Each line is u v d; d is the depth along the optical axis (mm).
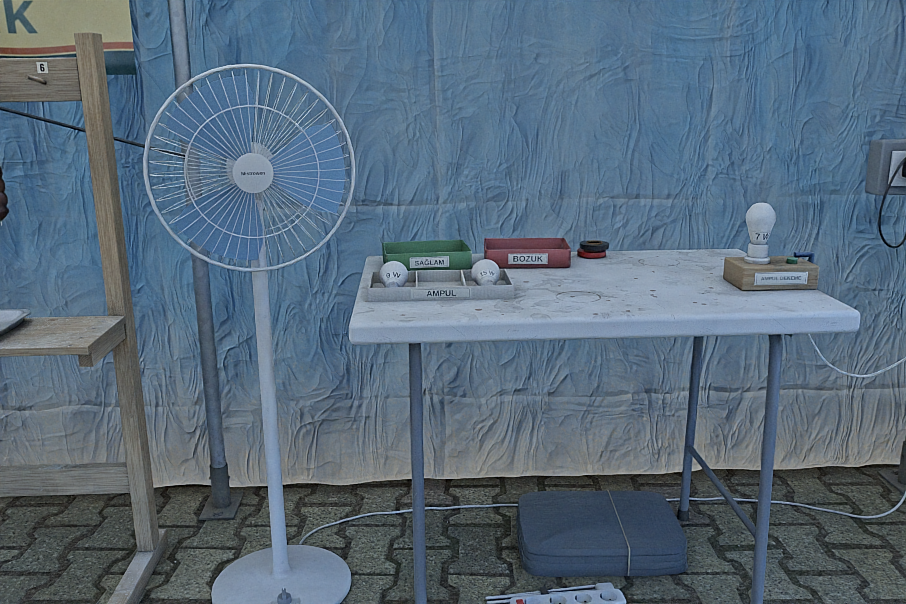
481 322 1513
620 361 2381
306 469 2415
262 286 1765
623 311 1556
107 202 1817
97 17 1963
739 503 2341
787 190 2266
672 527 2069
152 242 2201
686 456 2191
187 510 2329
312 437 2379
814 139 2239
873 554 2078
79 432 2349
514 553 2101
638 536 2029
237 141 1619
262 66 1631
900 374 2415
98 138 1780
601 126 2202
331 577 1967
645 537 2024
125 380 1925
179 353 2303
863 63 2194
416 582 1710
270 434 1852
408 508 2329
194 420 2357
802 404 2429
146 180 1629
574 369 2363
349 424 2372
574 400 2384
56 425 2338
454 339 1518
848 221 2302
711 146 2235
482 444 2405
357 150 2172
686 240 2288
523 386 2375
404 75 2133
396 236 2231
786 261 1717
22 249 2200
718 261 1972
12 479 1988
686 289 1713
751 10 2126
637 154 2229
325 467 2405
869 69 2199
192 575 2020
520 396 2385
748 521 1801
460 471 2427
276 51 2113
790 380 2413
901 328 2383
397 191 2198
